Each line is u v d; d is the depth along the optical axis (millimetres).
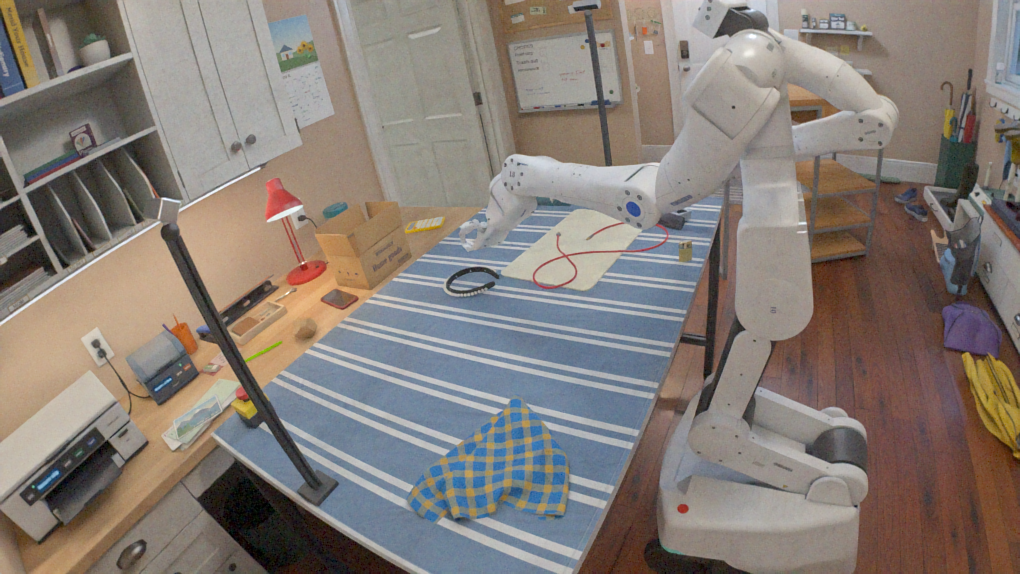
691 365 2022
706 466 1234
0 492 664
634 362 932
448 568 619
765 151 715
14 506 680
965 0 2232
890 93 2956
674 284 1140
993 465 1128
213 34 1113
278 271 1781
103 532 765
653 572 1265
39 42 763
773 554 965
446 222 1915
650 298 1110
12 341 914
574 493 699
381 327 1223
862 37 2765
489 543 647
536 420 819
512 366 996
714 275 1667
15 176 724
